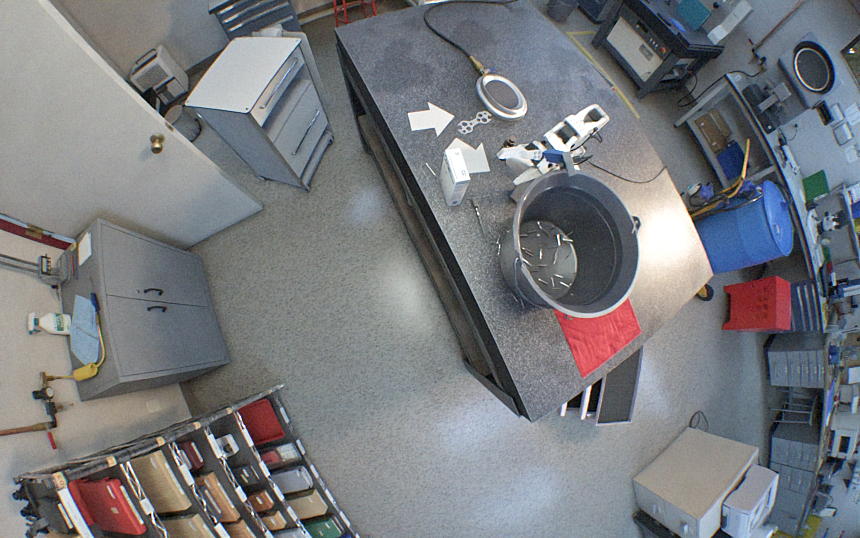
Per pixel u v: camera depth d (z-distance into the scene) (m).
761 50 0.991
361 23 0.941
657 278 0.760
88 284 0.765
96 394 0.673
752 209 1.047
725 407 1.521
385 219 1.783
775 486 0.474
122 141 0.722
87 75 0.410
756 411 1.482
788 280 1.263
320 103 1.485
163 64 1.558
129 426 0.881
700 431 1.348
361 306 1.676
